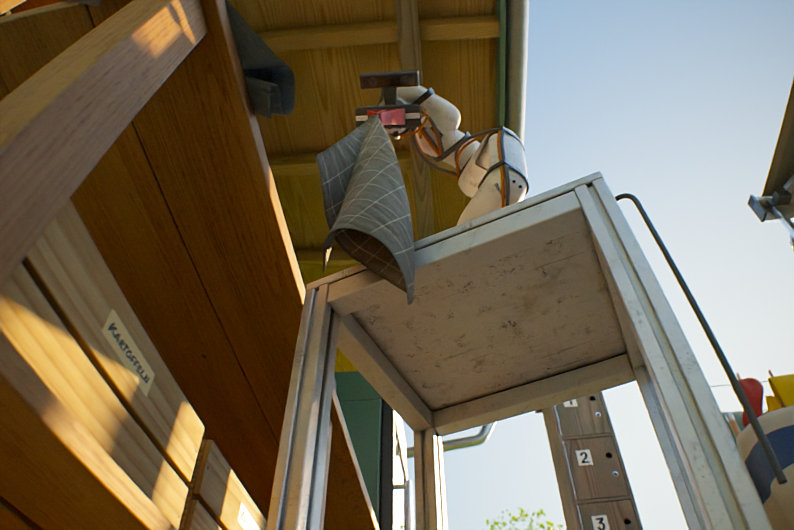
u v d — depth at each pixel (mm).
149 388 483
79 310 390
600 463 2216
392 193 723
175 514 504
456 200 2709
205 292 839
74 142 331
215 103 629
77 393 379
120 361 440
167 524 414
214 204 727
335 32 2093
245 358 946
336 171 823
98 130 359
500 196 956
